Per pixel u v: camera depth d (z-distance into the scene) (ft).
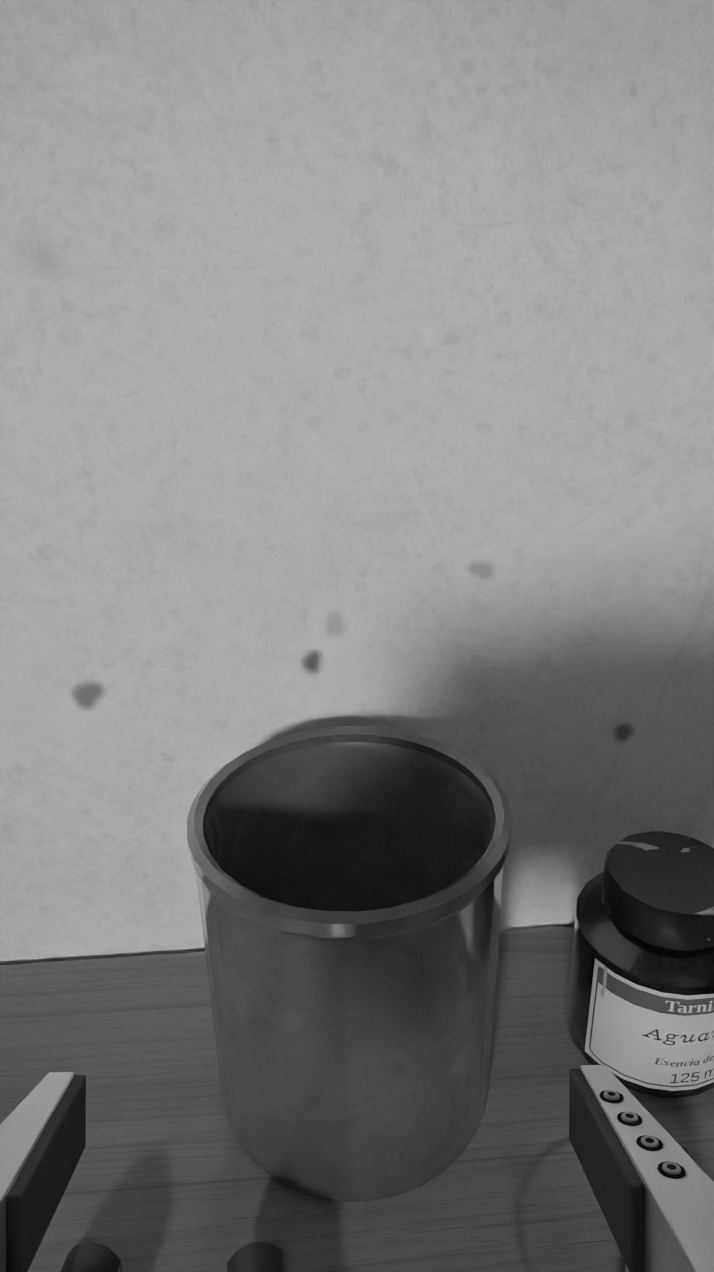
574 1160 1.030
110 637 1.146
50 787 1.224
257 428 1.057
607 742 1.261
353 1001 0.866
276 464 1.076
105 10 0.889
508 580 1.155
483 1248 0.945
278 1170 0.995
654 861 1.098
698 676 1.230
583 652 1.203
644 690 1.233
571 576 1.159
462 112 0.946
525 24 0.920
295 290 1.002
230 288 0.996
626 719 1.249
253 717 1.205
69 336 1.003
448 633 1.178
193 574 1.121
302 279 0.998
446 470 1.093
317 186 0.963
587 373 1.061
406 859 1.162
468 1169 1.023
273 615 1.150
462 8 0.910
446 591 1.155
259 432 1.059
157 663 1.164
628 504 1.127
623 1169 0.413
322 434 1.066
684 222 1.004
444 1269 0.927
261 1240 0.957
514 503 1.116
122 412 1.039
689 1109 1.085
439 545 1.130
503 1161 1.031
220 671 1.175
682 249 1.015
